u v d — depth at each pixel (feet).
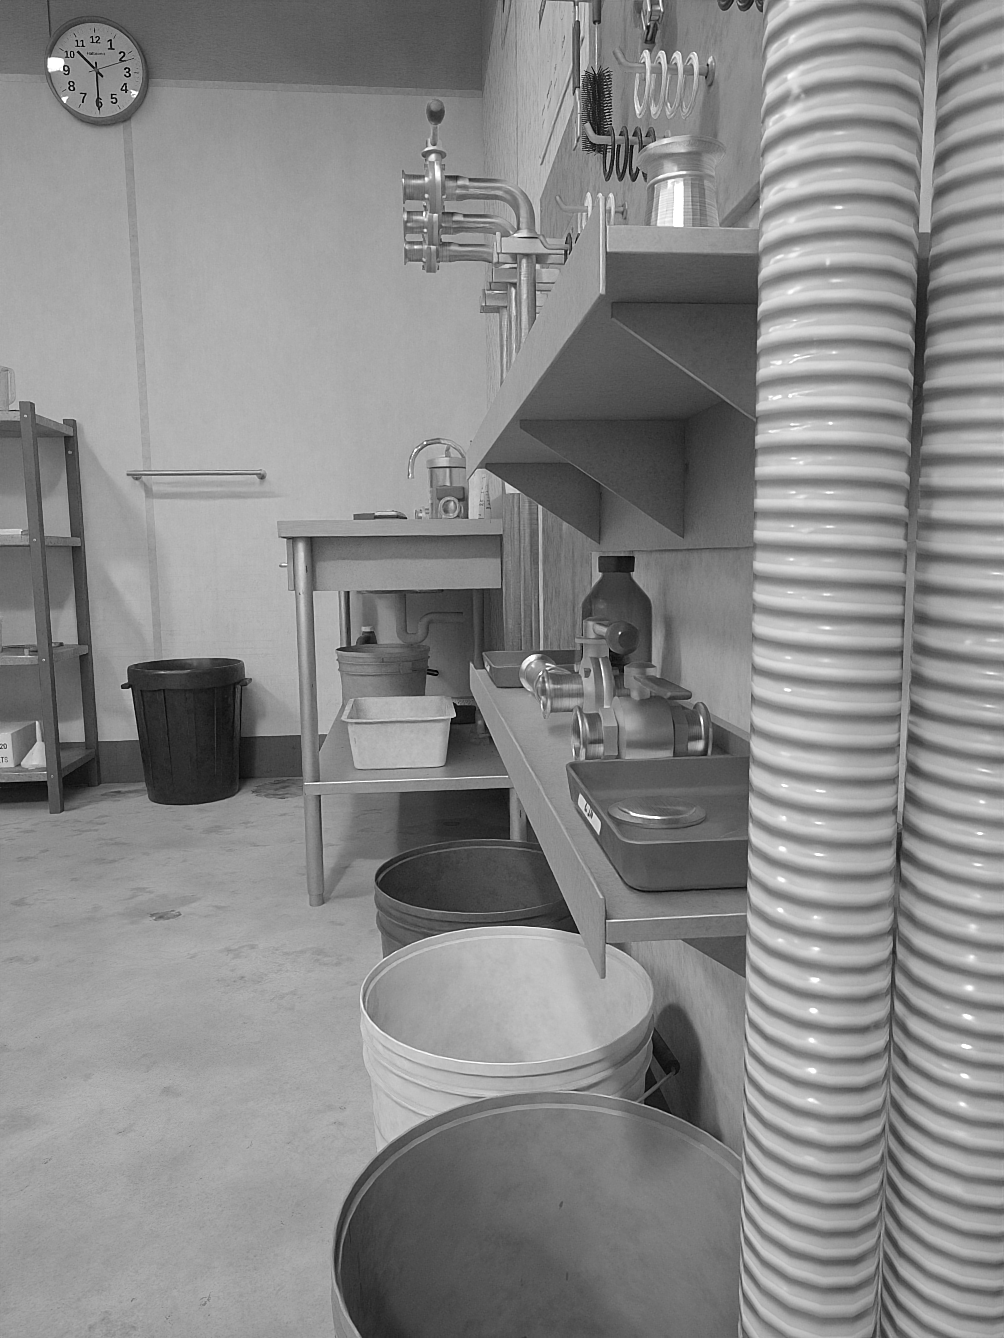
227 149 10.393
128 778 11.128
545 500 4.359
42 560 9.492
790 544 0.983
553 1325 2.575
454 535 7.038
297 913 6.961
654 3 2.994
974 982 1.023
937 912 1.040
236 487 10.844
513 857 4.779
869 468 0.948
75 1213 3.788
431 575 7.054
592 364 2.107
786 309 0.962
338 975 5.917
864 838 0.995
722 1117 2.940
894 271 0.932
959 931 1.025
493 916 3.822
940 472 0.995
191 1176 4.006
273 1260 3.520
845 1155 1.038
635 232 1.329
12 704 10.891
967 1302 1.072
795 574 0.982
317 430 10.857
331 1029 5.240
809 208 0.935
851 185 0.916
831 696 0.977
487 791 10.499
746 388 1.629
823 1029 1.020
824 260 0.932
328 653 11.183
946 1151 1.062
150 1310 3.292
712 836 1.833
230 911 7.018
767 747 1.030
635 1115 2.486
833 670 0.973
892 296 0.934
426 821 9.339
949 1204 1.067
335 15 10.336
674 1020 3.473
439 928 3.872
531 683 3.621
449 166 10.648
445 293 10.813
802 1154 1.045
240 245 10.529
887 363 0.939
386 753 7.331
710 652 2.944
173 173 10.368
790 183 0.946
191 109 10.307
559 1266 2.562
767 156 0.977
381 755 7.331
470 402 10.991
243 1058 4.948
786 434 0.975
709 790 2.157
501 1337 2.554
